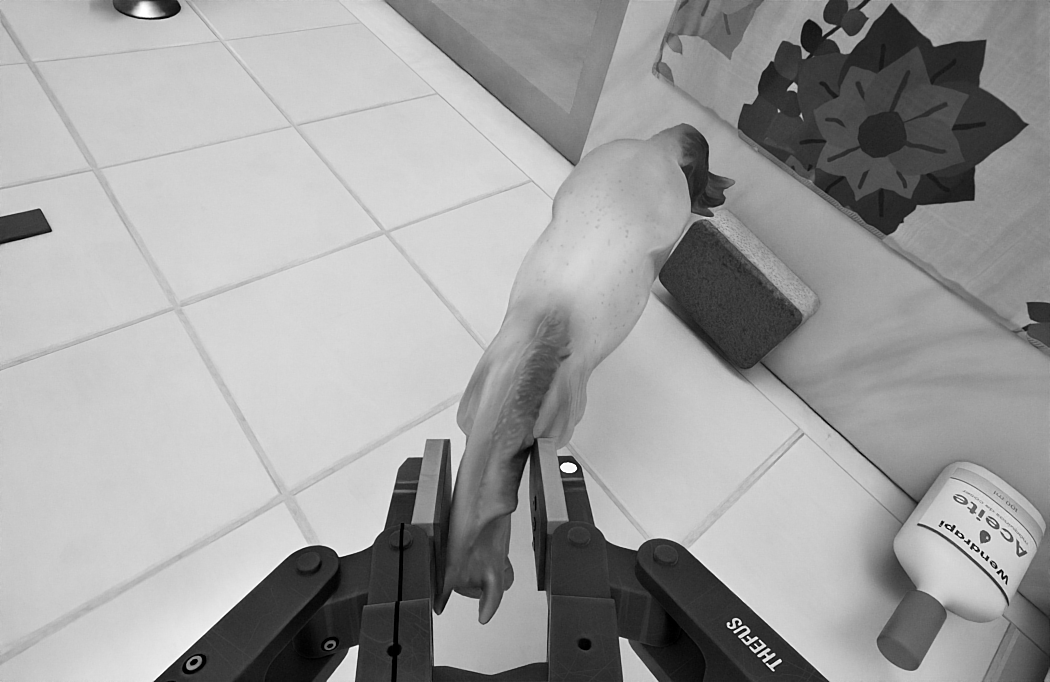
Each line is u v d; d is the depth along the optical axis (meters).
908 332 0.343
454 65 0.622
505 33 0.600
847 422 0.398
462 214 0.472
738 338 0.401
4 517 0.275
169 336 0.350
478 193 0.493
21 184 0.402
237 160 0.459
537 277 0.208
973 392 0.330
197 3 0.592
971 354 0.323
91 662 0.248
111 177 0.421
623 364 0.407
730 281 0.387
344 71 0.569
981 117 0.278
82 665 0.247
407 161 0.501
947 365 0.334
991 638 0.336
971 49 0.271
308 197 0.449
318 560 0.120
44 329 0.337
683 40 0.378
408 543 0.125
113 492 0.290
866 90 0.309
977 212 0.294
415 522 0.134
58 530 0.275
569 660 0.097
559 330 0.190
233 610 0.110
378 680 0.093
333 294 0.395
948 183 0.298
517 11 0.639
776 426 0.400
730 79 0.364
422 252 0.436
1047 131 0.263
